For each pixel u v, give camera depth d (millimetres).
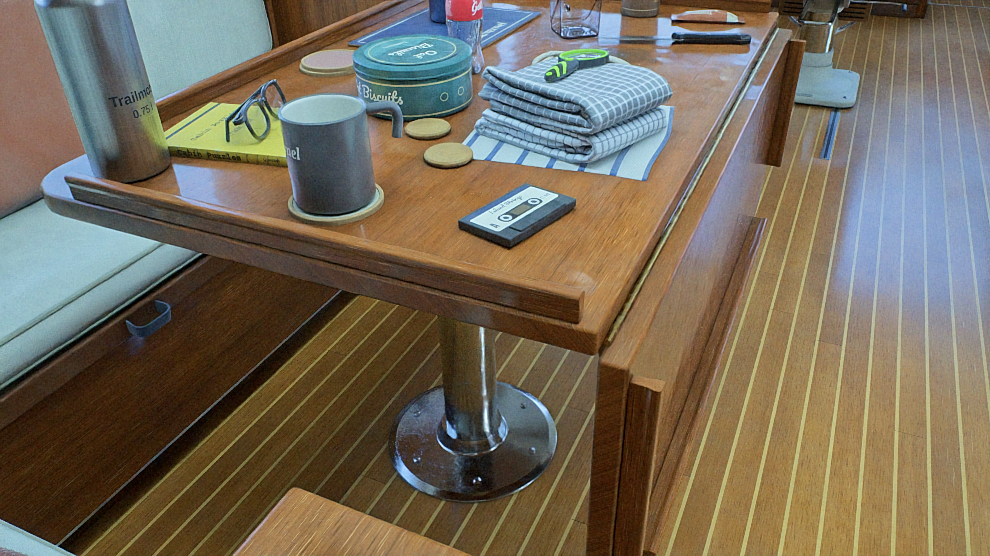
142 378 1290
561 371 1635
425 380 1620
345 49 1189
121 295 1212
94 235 1244
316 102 729
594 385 1595
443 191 766
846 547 1247
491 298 597
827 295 1851
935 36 3644
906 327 1737
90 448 1222
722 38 1159
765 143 1313
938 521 1286
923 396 1544
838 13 2865
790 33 1308
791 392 1563
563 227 698
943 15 3955
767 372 1617
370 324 1794
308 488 1377
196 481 1397
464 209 732
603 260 649
